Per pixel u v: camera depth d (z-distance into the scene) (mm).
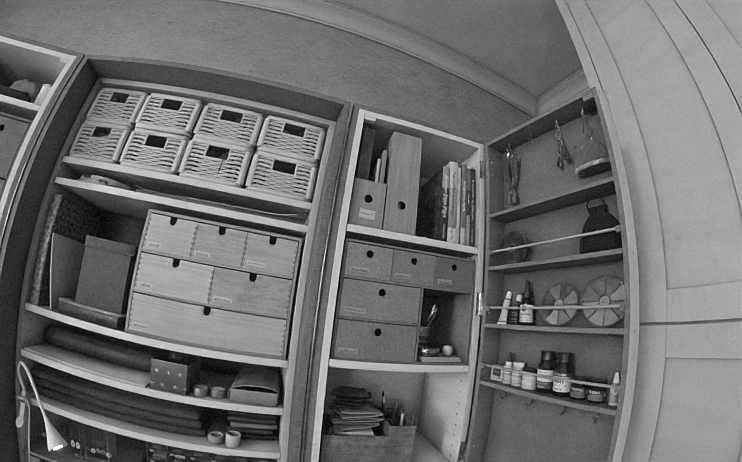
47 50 388
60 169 503
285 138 776
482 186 822
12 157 363
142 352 618
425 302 924
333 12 1323
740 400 301
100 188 547
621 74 718
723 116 404
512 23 1275
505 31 1341
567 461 465
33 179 414
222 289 654
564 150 625
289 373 666
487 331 717
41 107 404
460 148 867
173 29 1015
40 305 445
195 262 655
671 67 537
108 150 580
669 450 416
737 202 389
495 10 1219
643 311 605
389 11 1336
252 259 695
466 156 907
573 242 602
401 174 769
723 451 292
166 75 608
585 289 553
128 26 916
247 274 684
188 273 627
